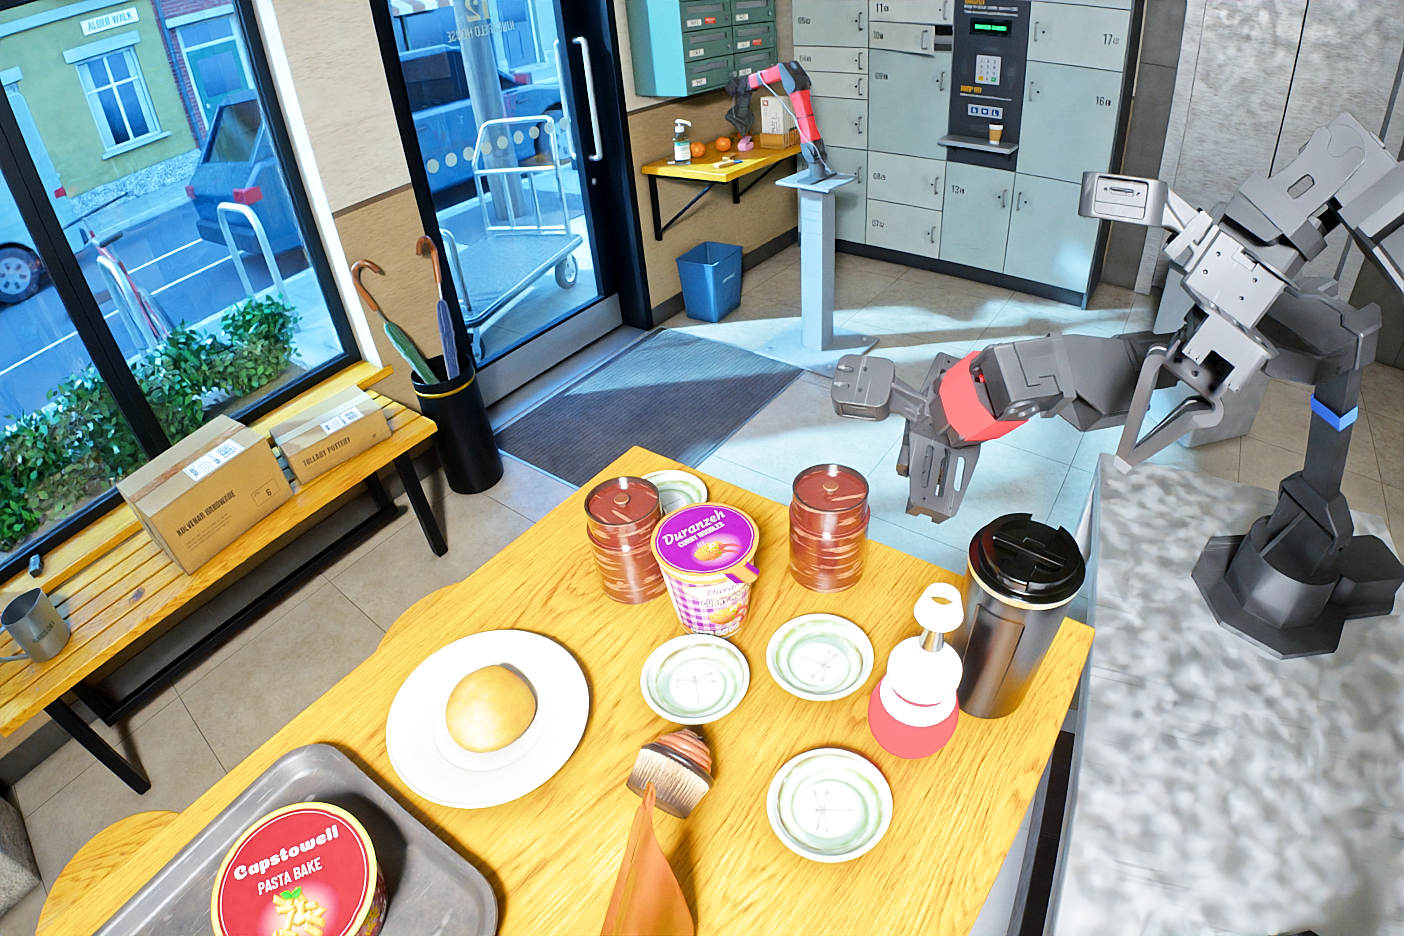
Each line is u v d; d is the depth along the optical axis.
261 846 0.445
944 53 2.920
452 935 0.442
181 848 0.489
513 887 0.476
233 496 1.566
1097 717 0.645
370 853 0.445
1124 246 3.315
